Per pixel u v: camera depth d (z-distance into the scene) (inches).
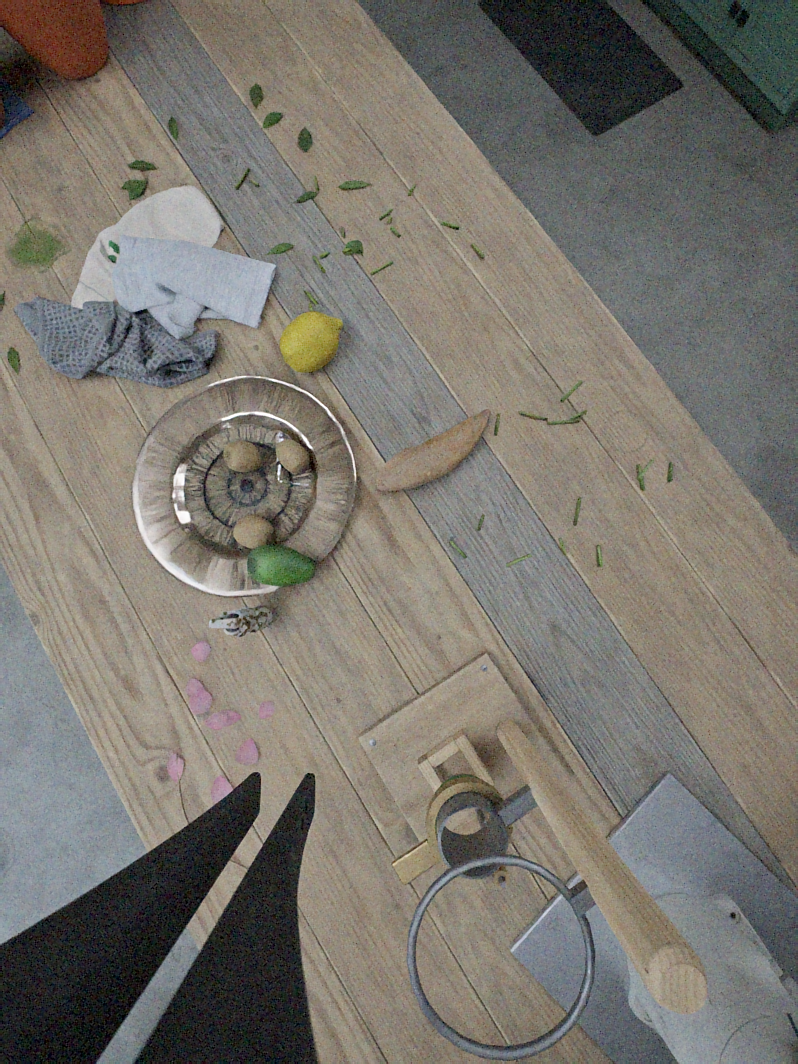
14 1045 2.11
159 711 22.53
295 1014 2.24
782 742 21.60
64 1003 2.40
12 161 27.45
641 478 23.39
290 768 22.00
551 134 67.43
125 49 28.47
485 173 26.45
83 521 24.03
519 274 25.46
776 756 21.51
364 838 21.46
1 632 58.72
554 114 67.94
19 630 58.70
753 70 62.61
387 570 23.26
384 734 21.44
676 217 64.93
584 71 68.45
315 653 22.75
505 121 67.95
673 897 20.21
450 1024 20.23
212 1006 2.26
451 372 24.71
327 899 21.11
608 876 9.69
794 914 20.16
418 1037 20.18
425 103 27.27
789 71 59.33
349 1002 20.46
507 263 25.57
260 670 22.70
